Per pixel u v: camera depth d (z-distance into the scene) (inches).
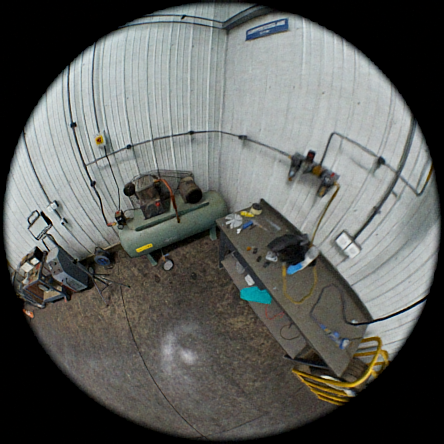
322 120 18.78
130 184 39.48
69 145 20.55
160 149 48.17
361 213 18.87
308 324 19.69
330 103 14.31
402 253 8.56
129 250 47.30
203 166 66.40
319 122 19.75
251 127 39.50
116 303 44.65
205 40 17.04
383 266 13.51
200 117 46.89
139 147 42.15
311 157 23.87
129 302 47.02
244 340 40.69
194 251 72.20
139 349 31.67
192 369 29.73
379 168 11.66
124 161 42.00
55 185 23.22
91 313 35.34
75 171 28.57
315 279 27.32
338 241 24.58
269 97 26.82
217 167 70.49
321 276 28.15
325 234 30.36
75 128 18.56
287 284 27.48
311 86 15.09
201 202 58.90
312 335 17.51
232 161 58.34
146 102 30.44
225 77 34.23
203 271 64.15
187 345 37.86
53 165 18.47
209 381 25.93
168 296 53.13
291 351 29.60
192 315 48.11
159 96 31.63
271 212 45.38
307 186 31.31
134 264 62.34
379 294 13.71
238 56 22.48
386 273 12.63
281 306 23.84
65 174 25.32
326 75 9.86
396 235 10.42
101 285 48.80
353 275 22.74
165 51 16.53
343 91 9.63
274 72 19.46
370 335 11.83
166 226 53.64
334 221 26.72
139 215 51.44
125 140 36.63
